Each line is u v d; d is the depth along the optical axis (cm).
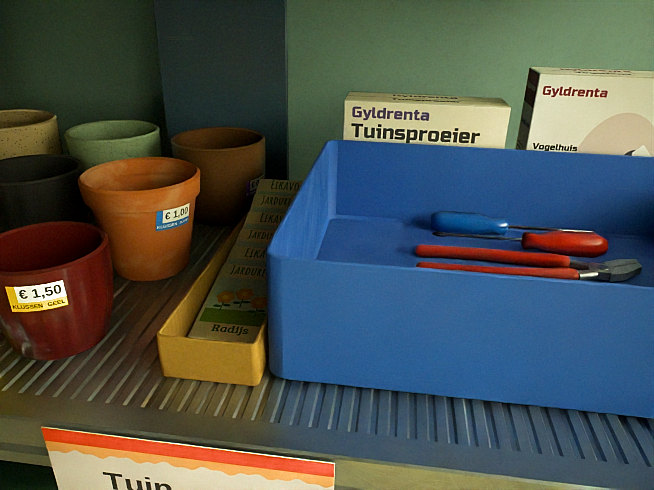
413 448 36.2
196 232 67.6
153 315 50.2
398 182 68.6
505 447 36.5
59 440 38.0
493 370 38.9
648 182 64.4
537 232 68.6
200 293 49.2
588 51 83.7
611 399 38.6
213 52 76.0
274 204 63.3
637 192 65.1
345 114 66.2
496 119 64.1
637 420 39.1
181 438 36.7
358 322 38.7
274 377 42.8
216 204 66.9
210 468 37.1
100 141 66.1
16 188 54.0
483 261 60.8
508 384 39.2
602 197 65.9
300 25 87.9
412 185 68.6
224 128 73.8
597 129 63.0
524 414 39.6
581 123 63.0
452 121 64.9
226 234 67.2
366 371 40.5
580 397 38.9
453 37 85.5
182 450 36.7
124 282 55.7
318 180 60.4
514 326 37.1
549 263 58.6
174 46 76.4
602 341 36.7
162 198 50.9
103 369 43.0
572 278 55.5
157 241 53.5
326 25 87.3
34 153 70.0
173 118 81.0
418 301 37.3
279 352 40.9
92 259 41.9
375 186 69.3
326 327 39.3
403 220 70.6
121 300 52.5
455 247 60.7
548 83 61.6
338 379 41.2
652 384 37.6
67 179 56.9
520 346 37.7
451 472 34.6
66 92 98.4
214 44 75.5
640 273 58.9
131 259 54.1
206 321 47.5
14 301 39.7
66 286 40.6
